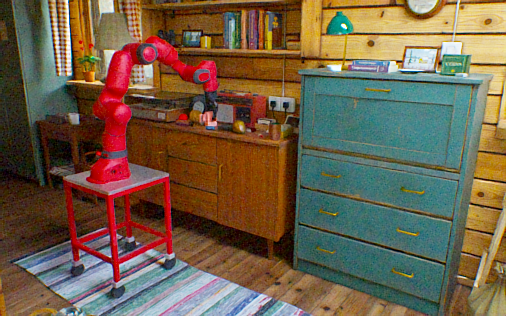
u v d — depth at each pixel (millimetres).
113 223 1944
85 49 3606
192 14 2879
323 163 2088
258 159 2275
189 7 2725
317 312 1971
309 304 2032
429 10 1986
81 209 3158
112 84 1988
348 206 2062
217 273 2297
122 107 1959
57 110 3673
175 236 2736
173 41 2861
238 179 2387
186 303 2018
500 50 1898
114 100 2056
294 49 2310
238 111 2593
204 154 2494
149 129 2722
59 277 2226
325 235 2175
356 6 2224
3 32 3407
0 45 3481
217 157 2441
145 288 2137
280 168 2226
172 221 2967
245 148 2308
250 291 2124
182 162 2616
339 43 2318
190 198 2648
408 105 1791
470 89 1640
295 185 2409
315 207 2172
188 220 2988
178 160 2632
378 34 2204
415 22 2073
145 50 2006
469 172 1856
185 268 2335
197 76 2339
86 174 2143
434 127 1752
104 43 2837
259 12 2383
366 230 2036
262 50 2362
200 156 2516
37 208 3165
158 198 2826
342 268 2161
